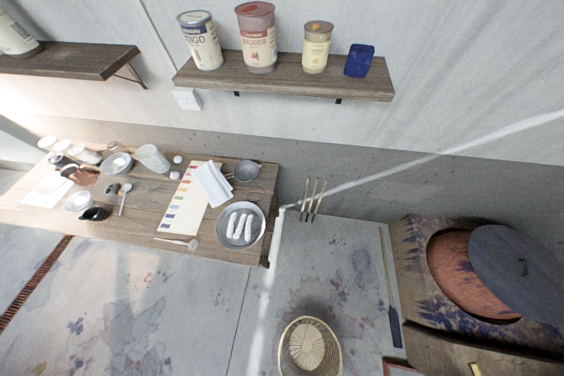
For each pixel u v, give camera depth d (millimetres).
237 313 1358
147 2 493
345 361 1204
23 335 1322
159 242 835
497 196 1022
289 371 1109
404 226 1431
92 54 566
